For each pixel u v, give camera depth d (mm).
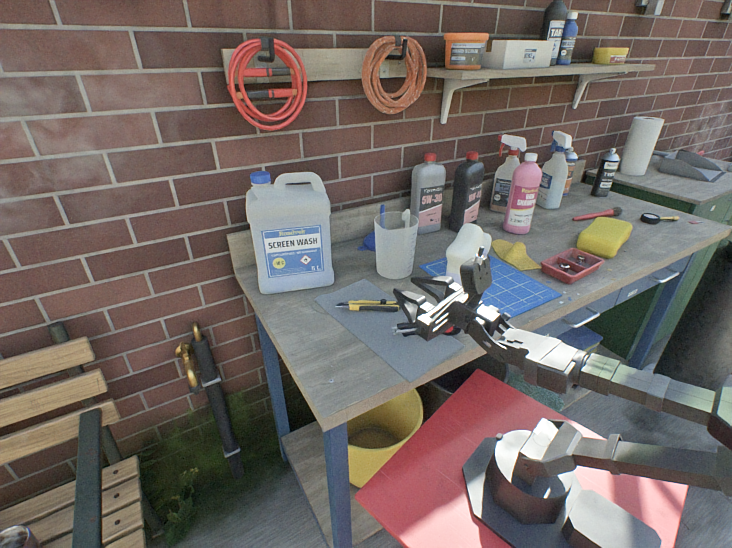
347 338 822
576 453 562
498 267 1080
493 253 1159
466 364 1553
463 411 839
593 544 574
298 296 959
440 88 1194
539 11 1260
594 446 559
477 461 729
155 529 1261
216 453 1385
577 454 559
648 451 510
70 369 921
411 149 1239
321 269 969
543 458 575
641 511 661
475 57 1032
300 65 891
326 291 978
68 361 899
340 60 983
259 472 1465
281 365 1360
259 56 875
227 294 1130
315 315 892
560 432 610
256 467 1482
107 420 978
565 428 614
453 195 1245
